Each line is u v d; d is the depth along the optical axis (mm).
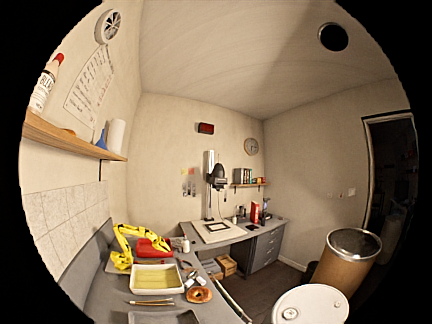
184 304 244
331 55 423
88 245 246
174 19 369
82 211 289
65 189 190
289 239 1406
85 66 151
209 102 1622
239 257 1423
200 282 378
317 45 409
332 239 566
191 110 1524
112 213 666
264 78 1031
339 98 832
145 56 670
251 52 714
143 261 445
